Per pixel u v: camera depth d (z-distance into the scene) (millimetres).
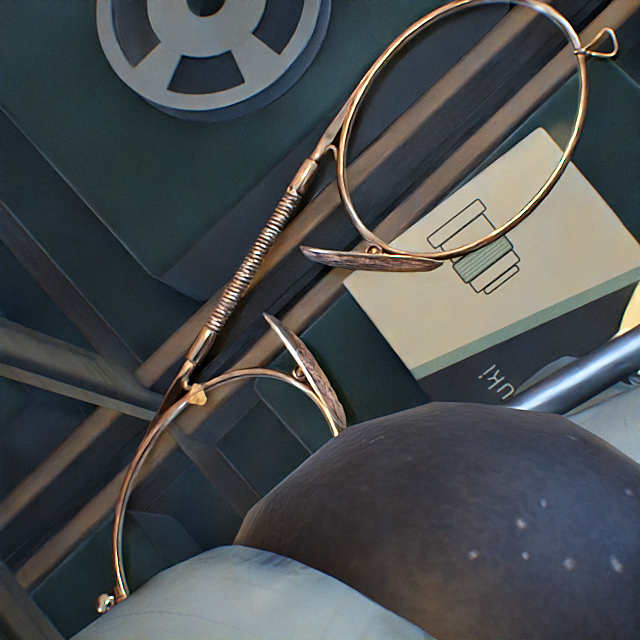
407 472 60
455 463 60
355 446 63
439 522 58
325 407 206
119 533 210
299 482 63
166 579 60
